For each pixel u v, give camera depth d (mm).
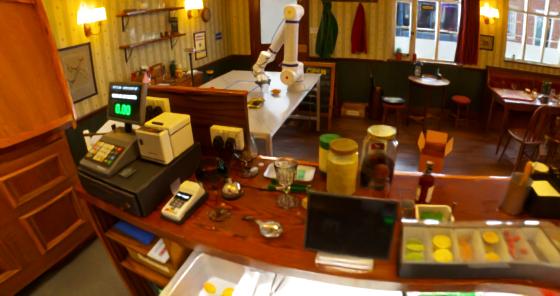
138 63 2925
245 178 1133
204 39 4194
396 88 4556
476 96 4232
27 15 1400
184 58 3776
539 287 545
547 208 749
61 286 1446
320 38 4489
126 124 1075
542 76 3699
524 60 3891
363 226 728
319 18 4513
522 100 2972
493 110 3775
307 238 761
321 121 4419
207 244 779
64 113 1607
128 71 2783
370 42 4432
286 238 822
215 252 774
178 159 1047
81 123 2182
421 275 631
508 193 830
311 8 4492
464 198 953
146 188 866
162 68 3173
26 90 1365
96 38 2276
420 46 4378
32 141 1388
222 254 768
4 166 1257
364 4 4265
